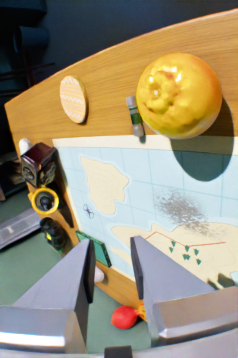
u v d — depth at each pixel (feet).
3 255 2.891
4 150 6.598
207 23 0.479
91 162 1.188
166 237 0.993
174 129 0.500
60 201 1.675
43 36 5.085
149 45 0.642
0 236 3.184
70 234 1.993
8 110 1.971
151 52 0.650
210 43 0.504
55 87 1.155
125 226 1.210
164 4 2.773
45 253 2.885
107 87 0.868
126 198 1.094
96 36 4.076
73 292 0.185
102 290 2.157
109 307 1.926
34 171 1.389
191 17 2.614
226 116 0.574
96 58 0.836
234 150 0.597
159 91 0.460
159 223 0.989
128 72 0.757
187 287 0.183
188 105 0.438
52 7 4.593
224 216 0.715
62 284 0.198
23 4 4.104
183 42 0.558
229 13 0.425
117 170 1.051
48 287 0.191
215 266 0.835
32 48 5.151
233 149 0.598
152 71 0.465
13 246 3.107
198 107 0.440
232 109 0.551
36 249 2.993
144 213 1.039
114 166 1.055
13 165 5.919
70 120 1.177
